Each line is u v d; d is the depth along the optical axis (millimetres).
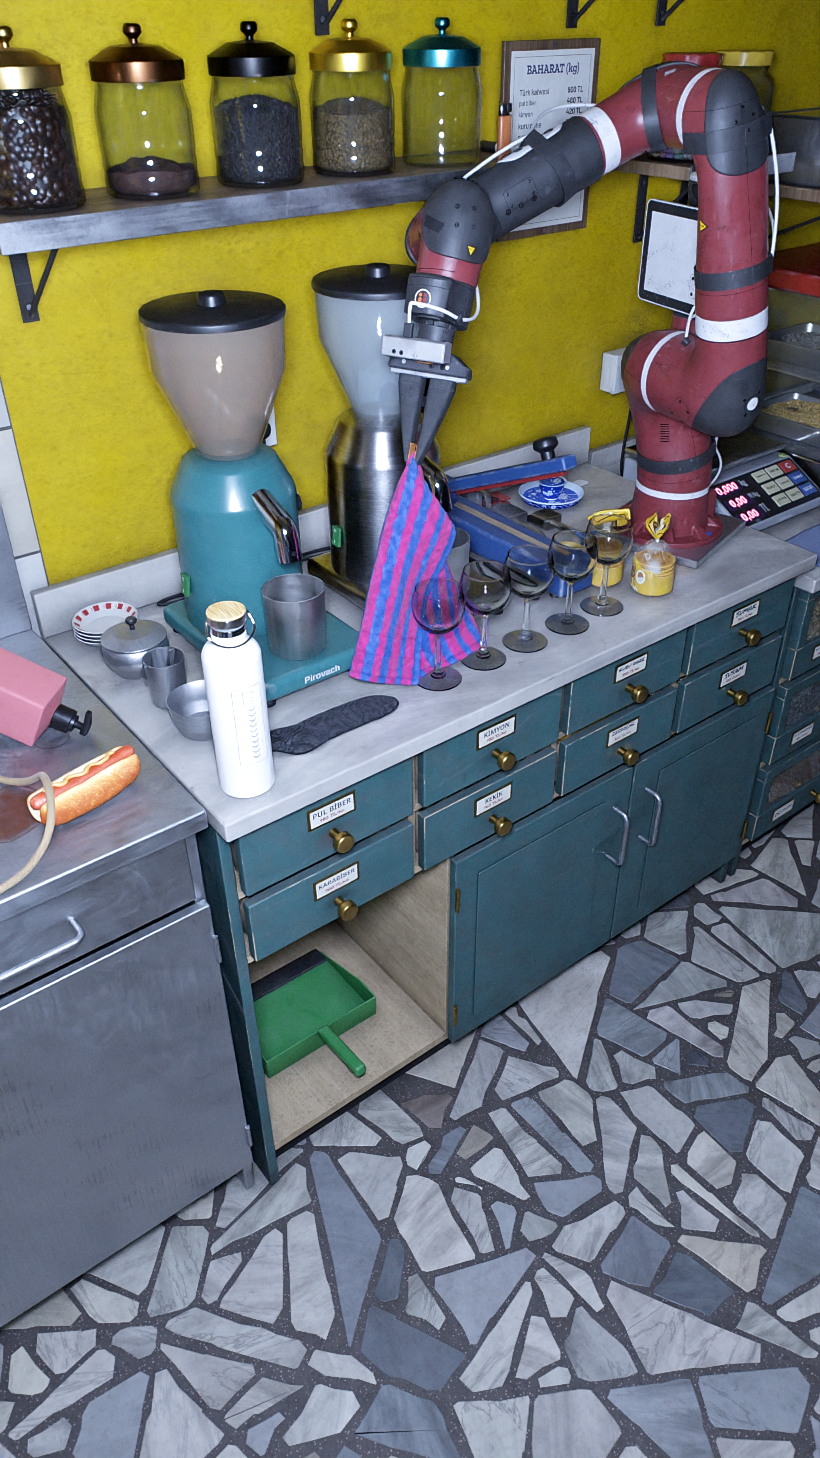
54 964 1294
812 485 2239
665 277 1792
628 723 1833
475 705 1533
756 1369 1585
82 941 1257
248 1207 1802
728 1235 1757
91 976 1342
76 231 1258
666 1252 1733
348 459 1644
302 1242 1750
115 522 1708
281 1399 1555
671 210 1736
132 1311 1660
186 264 1587
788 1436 1511
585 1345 1614
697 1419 1529
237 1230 1768
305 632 1526
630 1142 1899
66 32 1351
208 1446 1504
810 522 2202
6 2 1297
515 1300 1670
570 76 1848
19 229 1218
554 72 1824
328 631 1624
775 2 2084
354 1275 1705
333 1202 1808
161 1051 1492
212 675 1254
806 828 2612
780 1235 1756
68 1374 1585
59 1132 1437
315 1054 1932
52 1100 1400
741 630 1929
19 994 1292
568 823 1858
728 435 1681
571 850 1907
